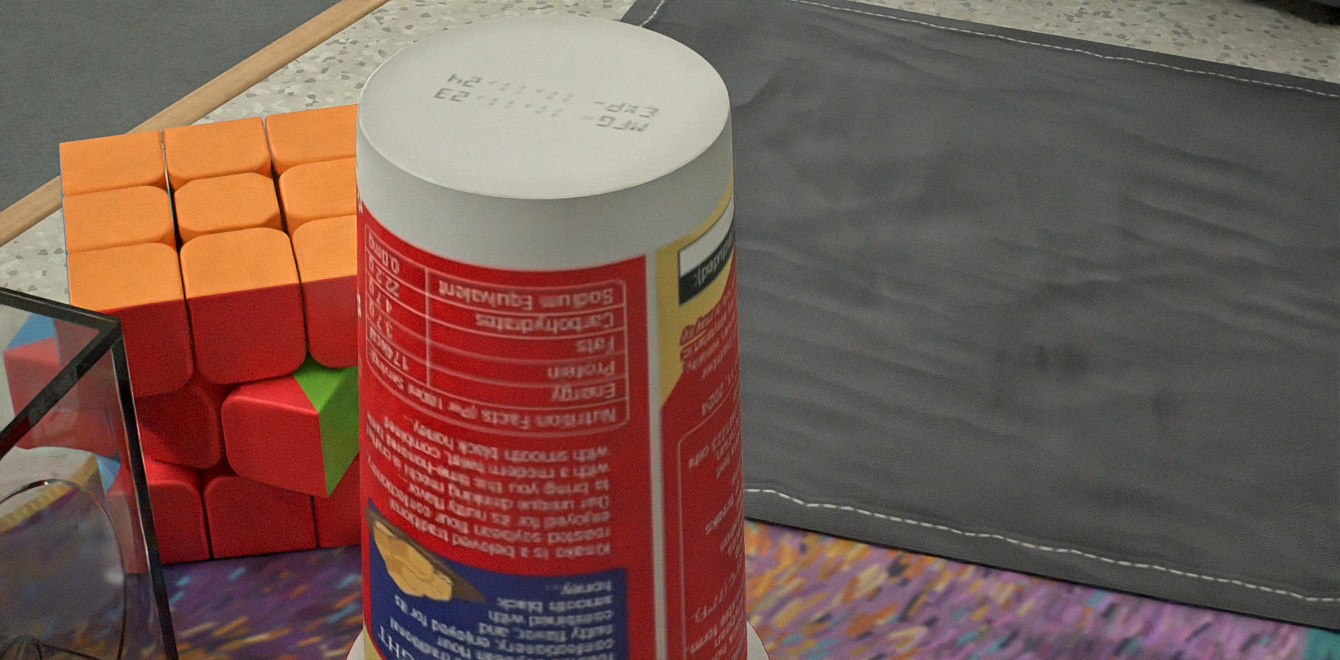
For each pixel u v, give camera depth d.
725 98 0.292
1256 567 0.377
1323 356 0.430
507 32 0.307
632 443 0.294
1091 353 0.430
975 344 0.433
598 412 0.289
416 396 0.294
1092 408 0.416
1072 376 0.424
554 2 0.563
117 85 2.336
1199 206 0.476
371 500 0.316
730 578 0.325
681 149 0.281
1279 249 0.462
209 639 0.364
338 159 0.384
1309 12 0.565
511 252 0.275
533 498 0.296
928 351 0.431
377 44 0.544
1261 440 0.407
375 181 0.283
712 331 0.297
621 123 0.286
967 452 0.405
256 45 2.409
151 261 0.356
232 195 0.373
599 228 0.275
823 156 0.492
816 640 0.365
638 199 0.275
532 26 0.308
